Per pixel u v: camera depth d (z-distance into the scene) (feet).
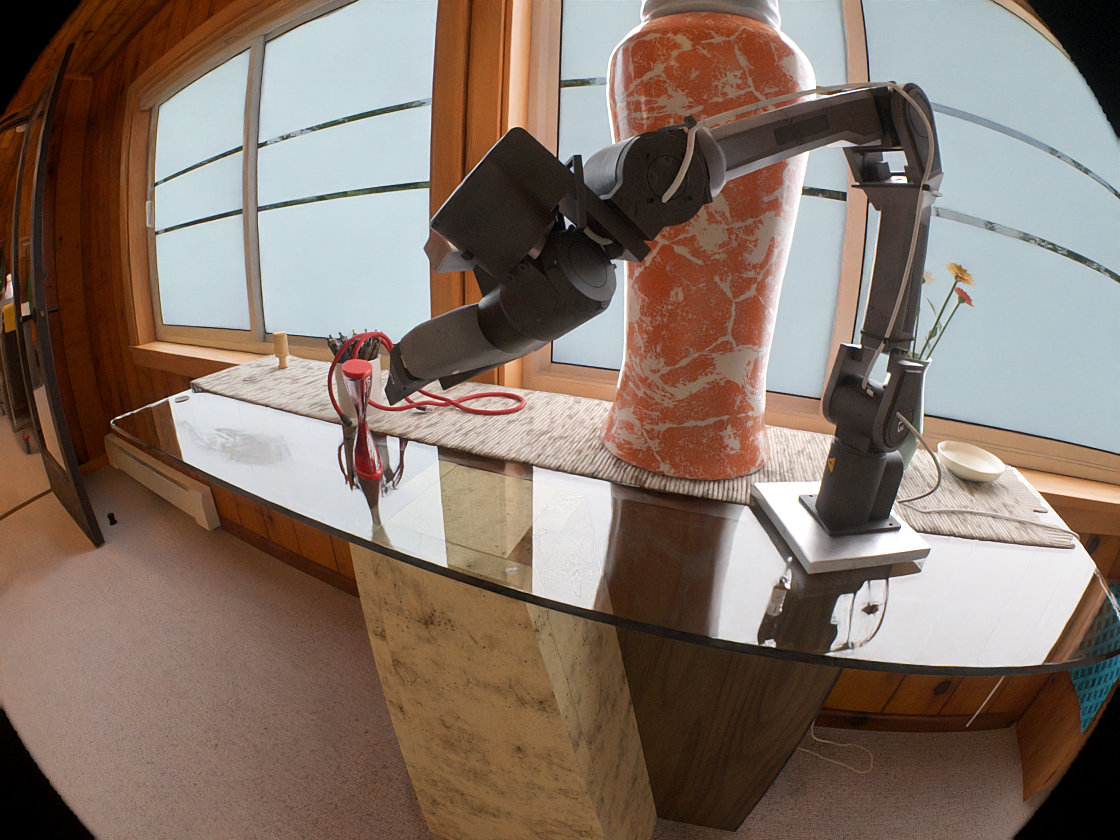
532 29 2.613
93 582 3.870
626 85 1.569
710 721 2.056
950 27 1.643
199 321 4.857
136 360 5.171
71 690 2.410
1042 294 1.980
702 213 1.600
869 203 2.319
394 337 3.961
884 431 1.274
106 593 3.785
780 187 1.557
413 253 3.644
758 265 1.677
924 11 1.682
